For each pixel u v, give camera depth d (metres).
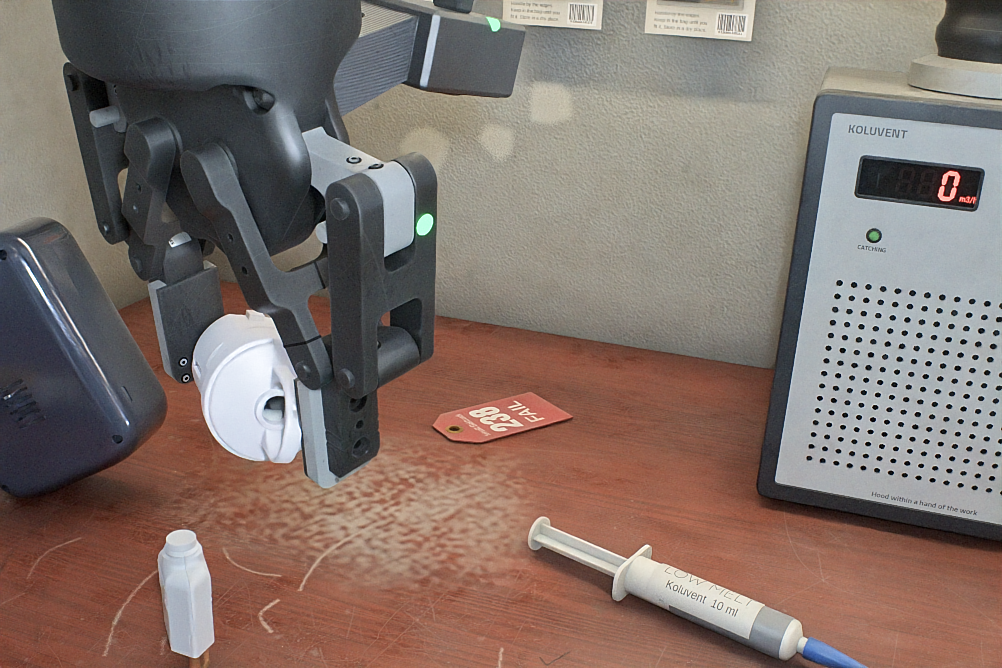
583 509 0.536
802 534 0.521
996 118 0.447
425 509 0.526
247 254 0.251
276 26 0.222
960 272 0.475
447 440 0.605
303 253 0.846
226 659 0.407
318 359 0.259
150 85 0.223
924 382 0.497
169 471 0.552
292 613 0.438
